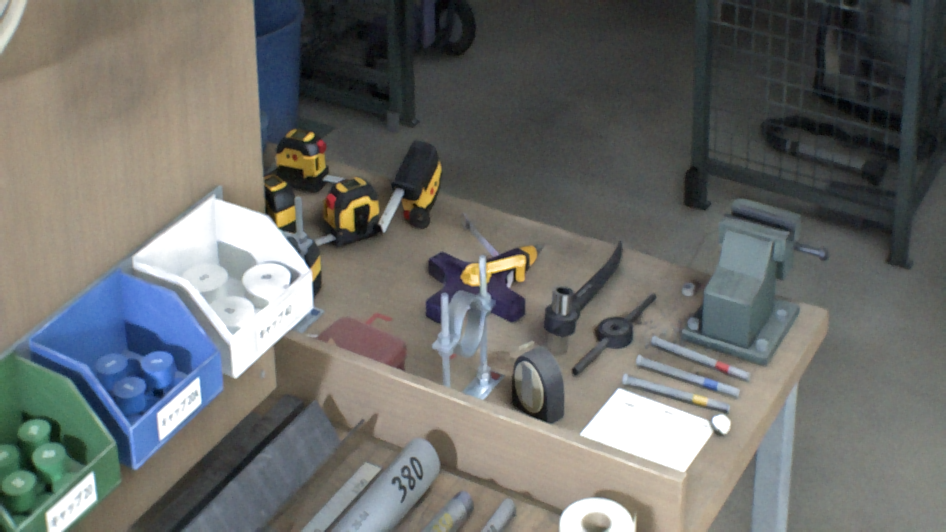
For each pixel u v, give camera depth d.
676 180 4.682
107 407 1.620
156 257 1.822
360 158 4.831
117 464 1.600
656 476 1.855
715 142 4.473
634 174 4.716
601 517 1.834
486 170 4.752
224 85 1.898
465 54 5.432
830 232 4.423
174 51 1.805
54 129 1.651
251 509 1.916
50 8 1.613
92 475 1.566
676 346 2.208
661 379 2.166
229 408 2.020
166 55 1.793
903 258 4.251
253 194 1.989
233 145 1.935
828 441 3.650
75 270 1.718
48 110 1.638
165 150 1.821
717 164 4.477
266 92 4.716
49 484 1.593
